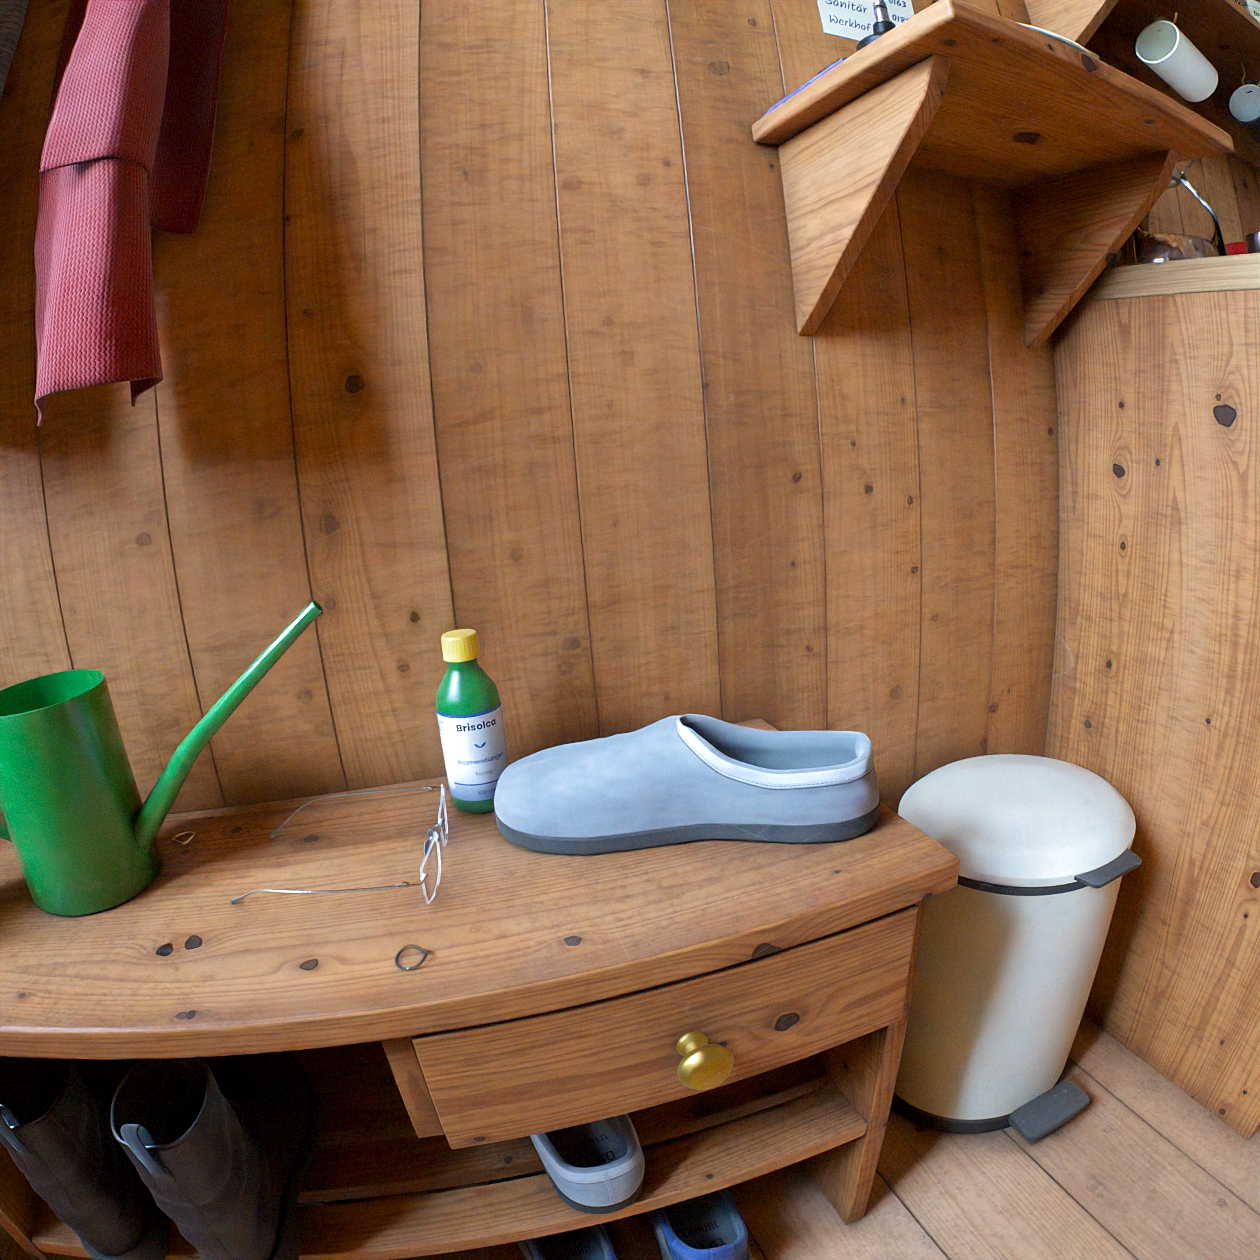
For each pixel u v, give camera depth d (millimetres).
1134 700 734
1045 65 392
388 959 407
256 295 532
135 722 568
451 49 526
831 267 599
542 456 632
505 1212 478
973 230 709
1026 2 666
